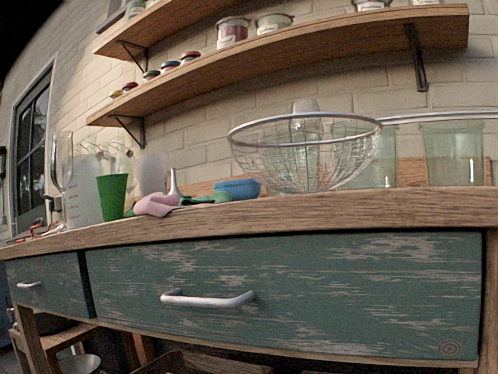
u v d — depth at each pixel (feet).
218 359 3.270
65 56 3.960
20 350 3.523
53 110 4.273
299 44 2.352
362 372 3.418
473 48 2.379
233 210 1.108
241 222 1.108
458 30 2.054
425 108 2.671
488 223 0.879
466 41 2.243
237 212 1.105
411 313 1.039
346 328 1.116
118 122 3.417
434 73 2.555
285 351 1.289
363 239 1.032
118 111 3.025
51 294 1.766
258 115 3.128
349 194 0.980
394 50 2.556
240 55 2.408
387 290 1.046
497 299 1.003
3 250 2.016
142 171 2.298
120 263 1.406
